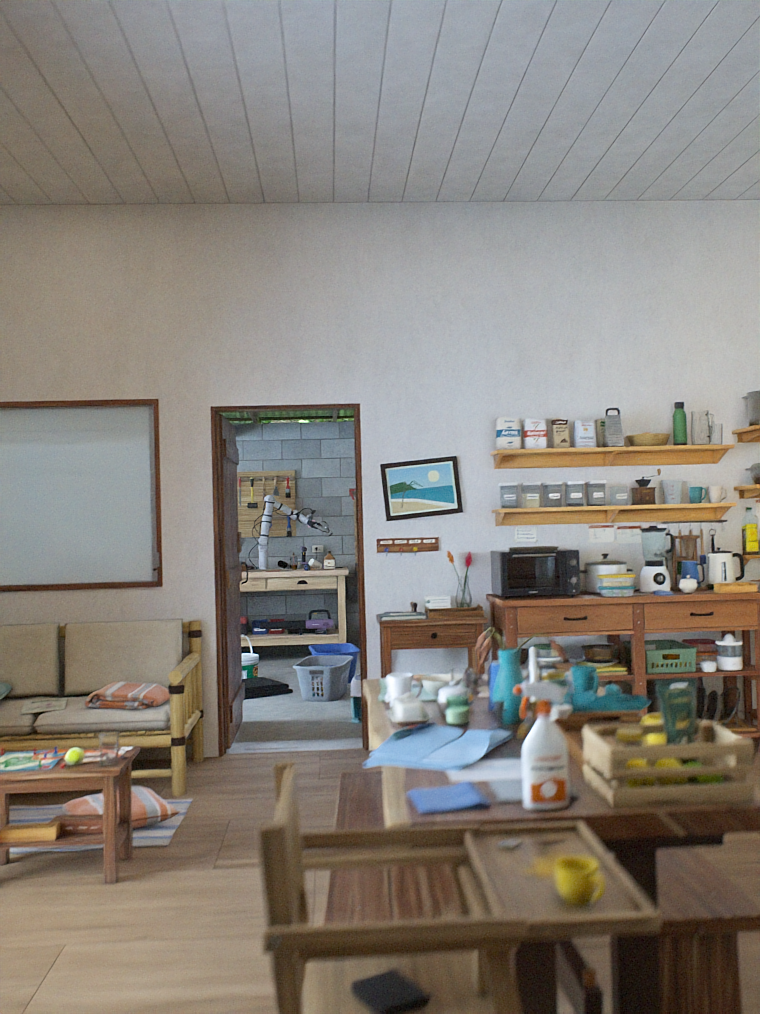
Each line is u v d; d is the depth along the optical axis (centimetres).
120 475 547.1
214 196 535.7
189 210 546.3
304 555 940.6
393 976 159.7
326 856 173.7
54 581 542.9
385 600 548.4
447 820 183.9
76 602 537.9
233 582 580.2
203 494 543.4
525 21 355.6
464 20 353.8
